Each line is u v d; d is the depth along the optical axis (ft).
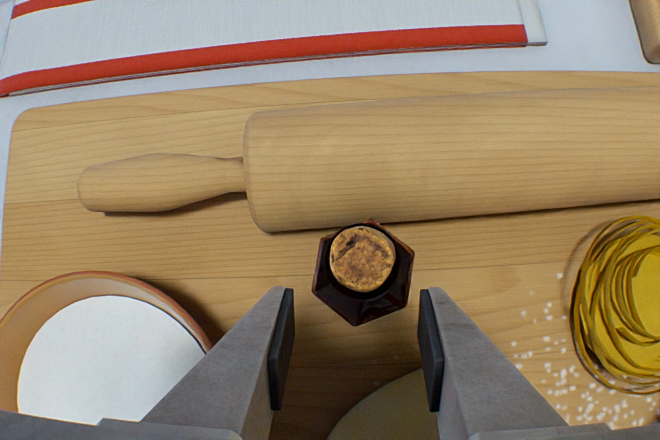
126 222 0.975
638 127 0.740
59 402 0.806
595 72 0.951
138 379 0.790
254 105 0.996
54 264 0.973
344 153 0.773
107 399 0.792
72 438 0.193
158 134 1.003
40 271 0.973
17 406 0.825
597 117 0.751
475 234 0.914
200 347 0.823
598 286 0.803
